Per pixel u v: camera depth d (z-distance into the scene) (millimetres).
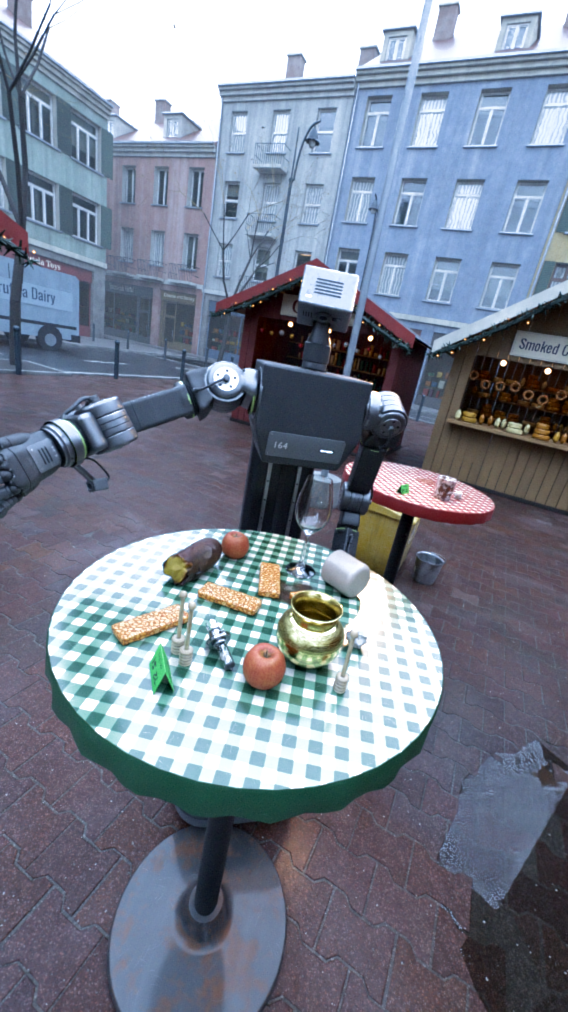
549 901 1359
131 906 1130
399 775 1667
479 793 1662
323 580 937
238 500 4202
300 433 987
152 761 473
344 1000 1061
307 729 554
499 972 1171
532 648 2704
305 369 986
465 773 1735
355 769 512
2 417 5375
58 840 1253
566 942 1267
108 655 608
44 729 1565
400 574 3348
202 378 913
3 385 7246
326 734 553
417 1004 1080
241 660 652
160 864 1225
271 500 1245
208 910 1082
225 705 566
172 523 3425
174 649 634
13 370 8463
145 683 574
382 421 1030
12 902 1112
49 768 1439
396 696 642
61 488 3652
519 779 1759
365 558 3216
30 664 1829
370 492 1255
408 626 829
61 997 977
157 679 564
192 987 1012
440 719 1986
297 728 553
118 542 2969
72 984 999
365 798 1552
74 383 8804
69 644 614
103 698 538
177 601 762
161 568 855
